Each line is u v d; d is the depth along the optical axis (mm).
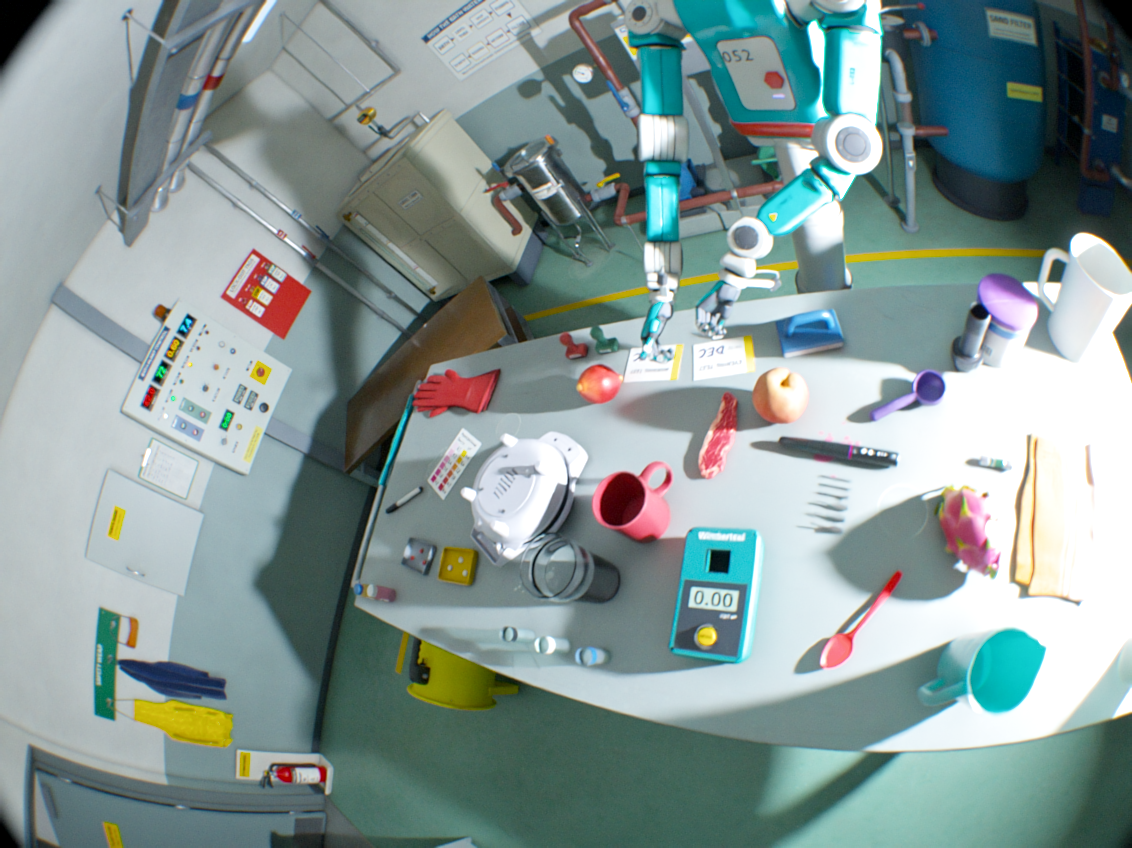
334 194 2281
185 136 1006
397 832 1450
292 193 2013
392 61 1685
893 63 771
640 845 1016
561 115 2073
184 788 1035
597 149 2276
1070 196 836
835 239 651
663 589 570
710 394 662
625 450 703
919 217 1400
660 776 1125
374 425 2127
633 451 694
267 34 1093
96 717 795
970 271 1183
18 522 654
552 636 625
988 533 309
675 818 1021
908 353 501
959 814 533
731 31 346
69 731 586
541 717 1437
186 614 1480
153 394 1305
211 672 1526
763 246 491
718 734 441
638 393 739
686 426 662
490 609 708
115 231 1067
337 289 2392
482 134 2262
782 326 617
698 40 392
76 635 857
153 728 1095
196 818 977
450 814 1391
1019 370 382
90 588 1005
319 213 2208
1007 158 815
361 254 2527
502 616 689
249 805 1327
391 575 886
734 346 673
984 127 789
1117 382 252
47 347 822
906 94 847
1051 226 926
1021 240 1038
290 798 1577
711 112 1854
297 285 2133
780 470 552
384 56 1637
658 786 1109
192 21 345
